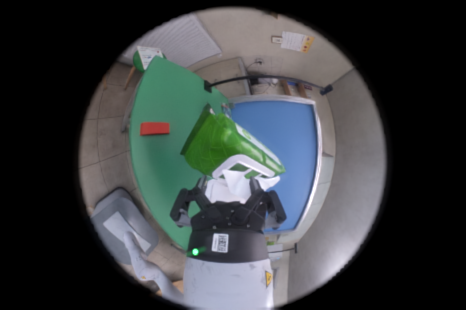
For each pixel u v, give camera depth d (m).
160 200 0.155
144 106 0.100
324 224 0.781
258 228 0.078
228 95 0.777
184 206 0.107
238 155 0.147
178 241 0.157
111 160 0.181
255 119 0.646
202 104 0.326
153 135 0.147
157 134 0.158
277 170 0.213
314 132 0.519
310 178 0.613
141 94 0.075
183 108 0.231
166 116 0.176
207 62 0.610
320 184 0.900
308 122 0.518
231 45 0.317
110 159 0.169
